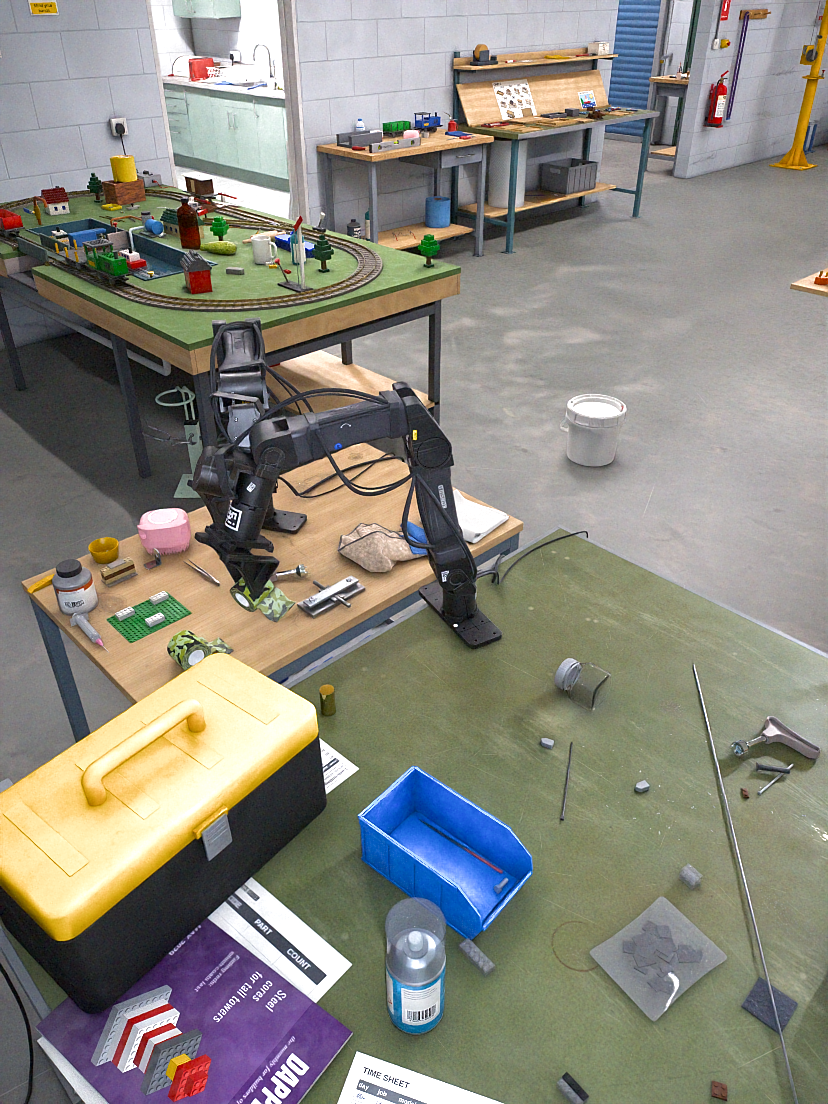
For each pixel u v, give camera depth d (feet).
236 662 3.968
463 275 20.400
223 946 3.446
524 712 4.569
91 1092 3.012
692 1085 3.026
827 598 9.731
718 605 5.343
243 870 3.630
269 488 4.374
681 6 33.619
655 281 19.946
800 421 13.620
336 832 3.929
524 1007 3.258
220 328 5.137
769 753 4.322
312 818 3.931
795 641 5.051
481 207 21.142
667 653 4.965
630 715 4.548
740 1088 3.018
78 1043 3.134
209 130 29.863
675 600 5.388
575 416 12.042
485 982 3.339
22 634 9.241
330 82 18.859
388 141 18.609
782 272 20.523
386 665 4.885
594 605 5.347
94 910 2.992
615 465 12.408
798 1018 3.220
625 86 36.363
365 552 5.617
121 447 12.937
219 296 10.601
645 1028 3.191
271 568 4.542
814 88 30.532
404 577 5.604
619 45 35.846
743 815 4.002
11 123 14.875
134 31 15.650
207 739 3.554
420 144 19.181
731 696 4.665
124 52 15.677
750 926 3.533
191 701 3.523
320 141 19.289
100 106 15.768
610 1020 3.216
